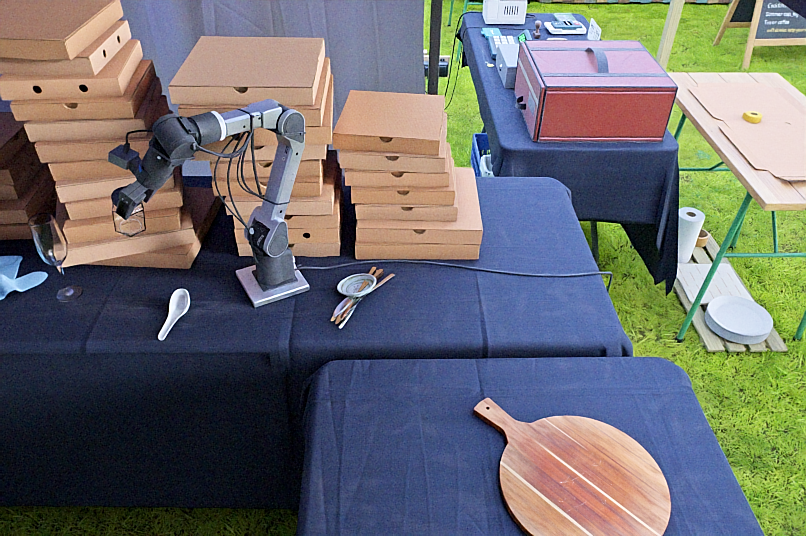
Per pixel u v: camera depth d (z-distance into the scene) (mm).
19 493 1816
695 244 2993
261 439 1660
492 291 1628
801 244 3089
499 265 1710
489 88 2610
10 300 1574
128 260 1671
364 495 1177
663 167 2267
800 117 2390
